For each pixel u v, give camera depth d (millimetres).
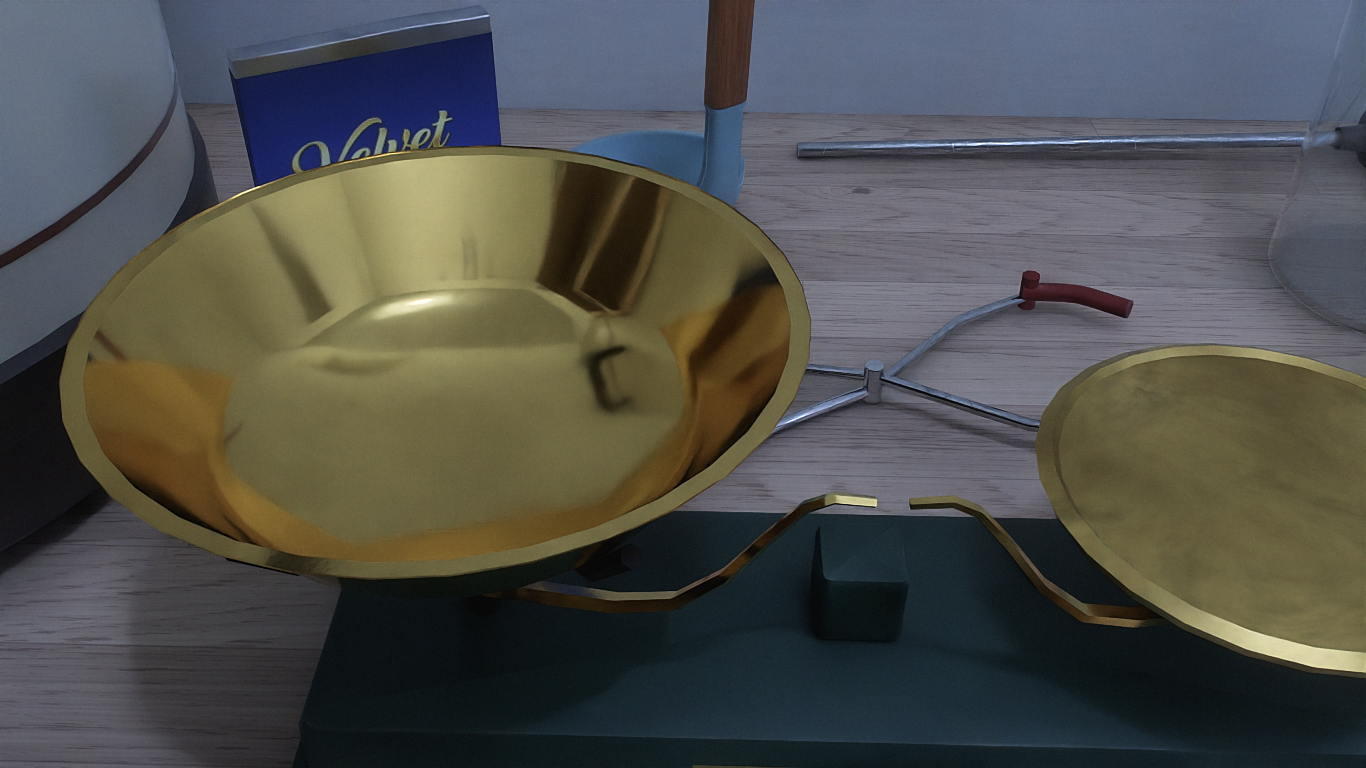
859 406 516
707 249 342
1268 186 663
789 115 726
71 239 418
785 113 728
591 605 325
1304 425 347
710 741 330
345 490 319
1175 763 329
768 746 330
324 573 235
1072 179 668
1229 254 610
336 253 357
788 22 702
